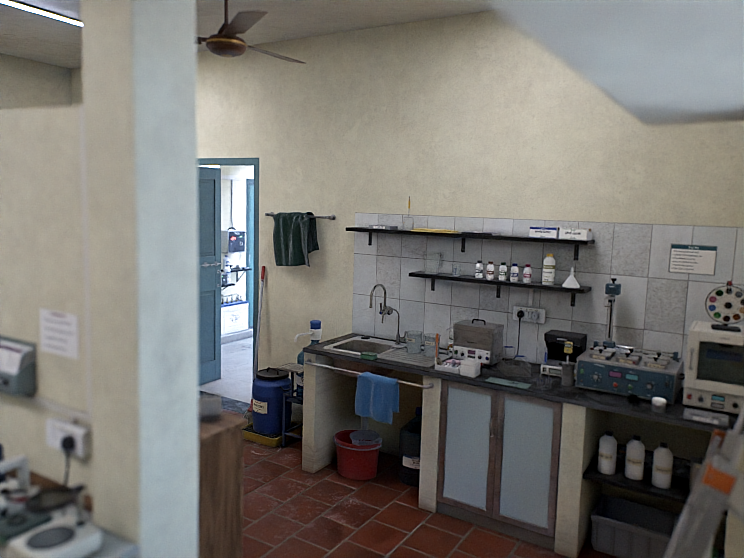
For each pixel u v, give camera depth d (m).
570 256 3.725
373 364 3.833
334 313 4.703
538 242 3.820
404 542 3.381
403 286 4.354
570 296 3.745
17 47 5.342
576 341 3.535
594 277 3.662
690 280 3.402
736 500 2.093
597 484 3.627
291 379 4.497
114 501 1.922
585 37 0.989
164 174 1.826
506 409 3.418
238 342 7.902
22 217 2.138
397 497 3.890
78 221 1.975
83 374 2.031
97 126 1.812
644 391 3.191
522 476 3.403
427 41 4.108
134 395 1.830
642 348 3.456
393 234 4.361
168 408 1.916
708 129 3.304
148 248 1.800
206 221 5.931
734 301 3.068
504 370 3.681
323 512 3.677
